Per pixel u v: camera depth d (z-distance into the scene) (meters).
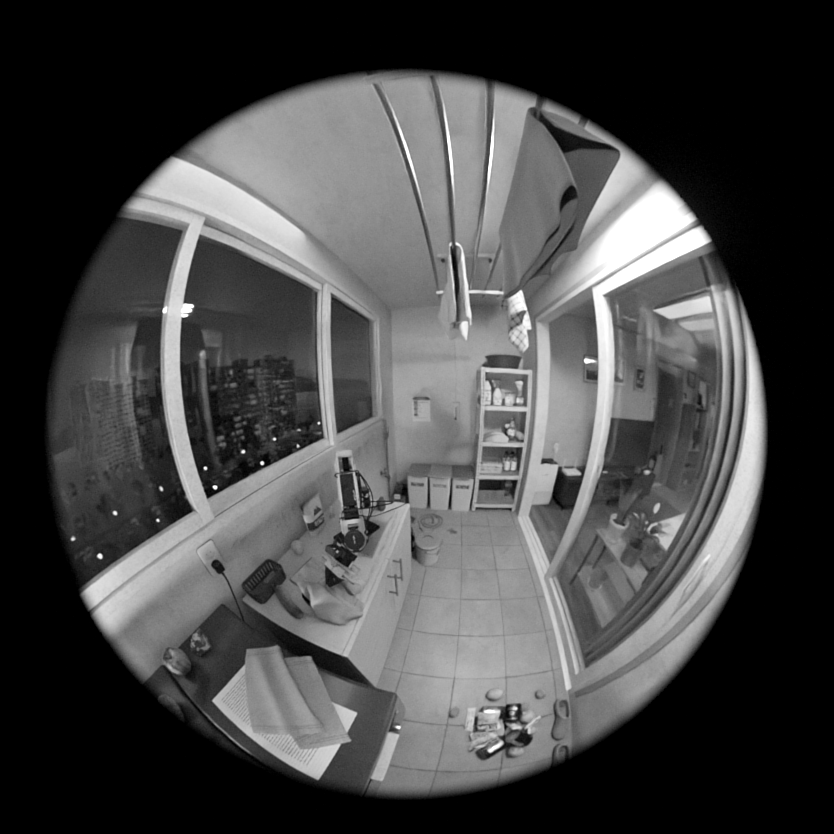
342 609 0.493
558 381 1.964
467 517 2.129
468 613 1.030
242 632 0.276
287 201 0.430
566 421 2.046
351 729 0.110
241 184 0.221
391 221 0.715
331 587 0.538
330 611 0.467
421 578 1.382
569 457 2.132
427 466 2.461
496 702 0.386
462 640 0.836
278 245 0.552
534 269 0.332
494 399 1.997
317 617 0.452
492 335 2.032
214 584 0.376
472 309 2.003
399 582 0.977
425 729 0.295
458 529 1.947
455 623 0.968
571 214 0.133
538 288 1.310
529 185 0.172
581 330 1.716
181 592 0.248
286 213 0.505
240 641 0.247
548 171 0.091
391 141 0.218
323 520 0.948
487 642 0.788
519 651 0.666
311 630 0.423
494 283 1.395
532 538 1.635
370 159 0.300
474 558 1.538
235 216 0.299
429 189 0.480
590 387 1.859
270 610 0.457
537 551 1.459
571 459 2.130
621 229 0.251
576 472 1.885
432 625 0.972
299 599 0.534
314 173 0.318
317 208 0.534
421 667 0.683
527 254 0.323
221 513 0.494
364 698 0.191
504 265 0.483
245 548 0.549
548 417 2.098
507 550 1.564
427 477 2.234
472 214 0.622
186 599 0.253
